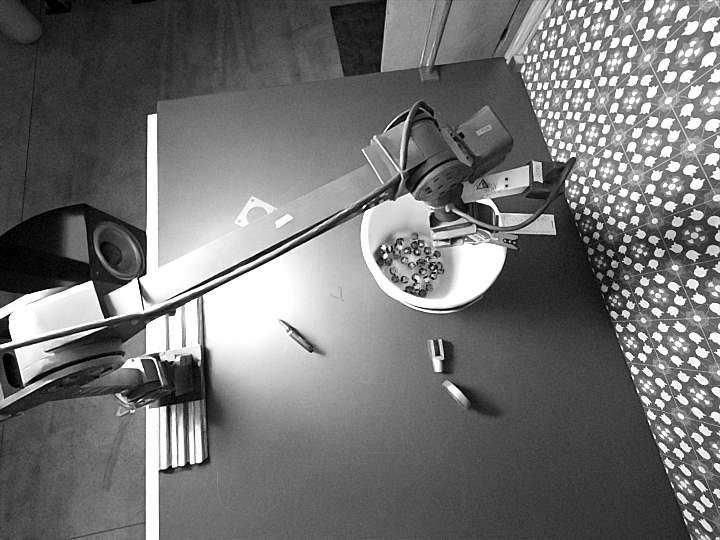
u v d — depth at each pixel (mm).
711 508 627
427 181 266
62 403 1474
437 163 261
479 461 713
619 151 701
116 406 1473
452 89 975
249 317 790
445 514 686
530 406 744
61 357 233
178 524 676
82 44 2015
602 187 760
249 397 743
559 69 834
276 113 946
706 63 520
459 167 275
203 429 713
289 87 971
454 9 1411
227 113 944
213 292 805
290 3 2122
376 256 829
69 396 371
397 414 736
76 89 1926
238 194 876
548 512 689
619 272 751
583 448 722
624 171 696
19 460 1412
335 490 696
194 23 2069
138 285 255
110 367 270
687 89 553
